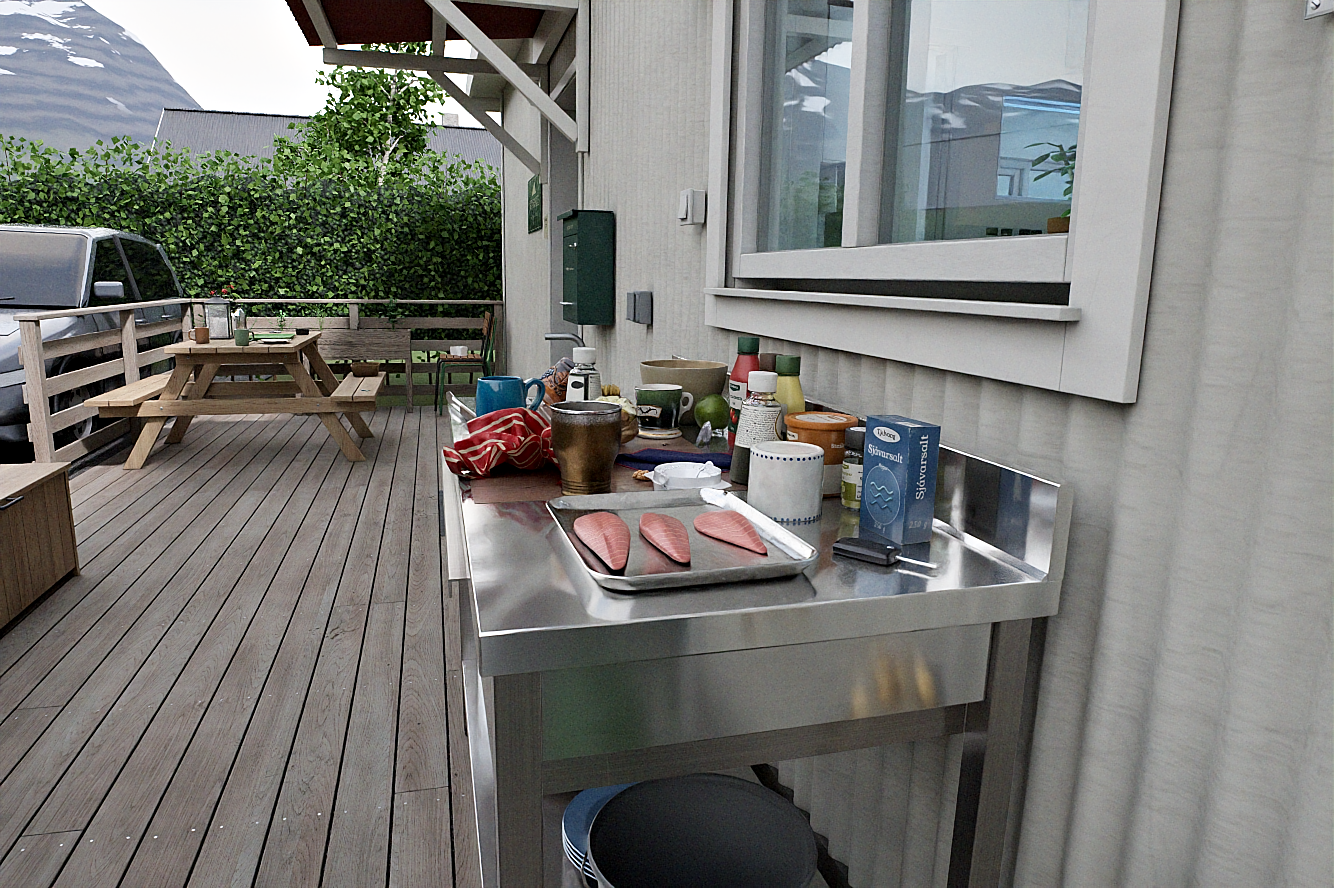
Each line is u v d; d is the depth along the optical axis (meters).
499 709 0.710
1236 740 0.689
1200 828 0.734
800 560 0.858
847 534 0.978
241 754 2.027
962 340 1.009
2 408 4.524
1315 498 0.631
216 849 1.683
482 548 0.900
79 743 2.043
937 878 1.131
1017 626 0.845
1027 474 0.860
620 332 2.950
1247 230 0.670
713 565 0.847
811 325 1.414
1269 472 0.657
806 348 1.494
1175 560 0.748
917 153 1.326
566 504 1.033
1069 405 0.887
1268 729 0.671
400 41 4.352
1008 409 0.985
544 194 4.819
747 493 1.157
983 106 3.164
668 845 1.190
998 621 0.828
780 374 1.243
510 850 0.738
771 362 1.324
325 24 3.763
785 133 1.798
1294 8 0.629
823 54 1.838
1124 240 0.763
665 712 0.763
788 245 1.902
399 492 4.537
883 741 0.877
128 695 2.289
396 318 7.331
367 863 1.661
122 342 5.476
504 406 1.462
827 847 1.478
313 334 5.809
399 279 8.454
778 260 1.623
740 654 0.772
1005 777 0.881
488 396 1.460
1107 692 0.832
